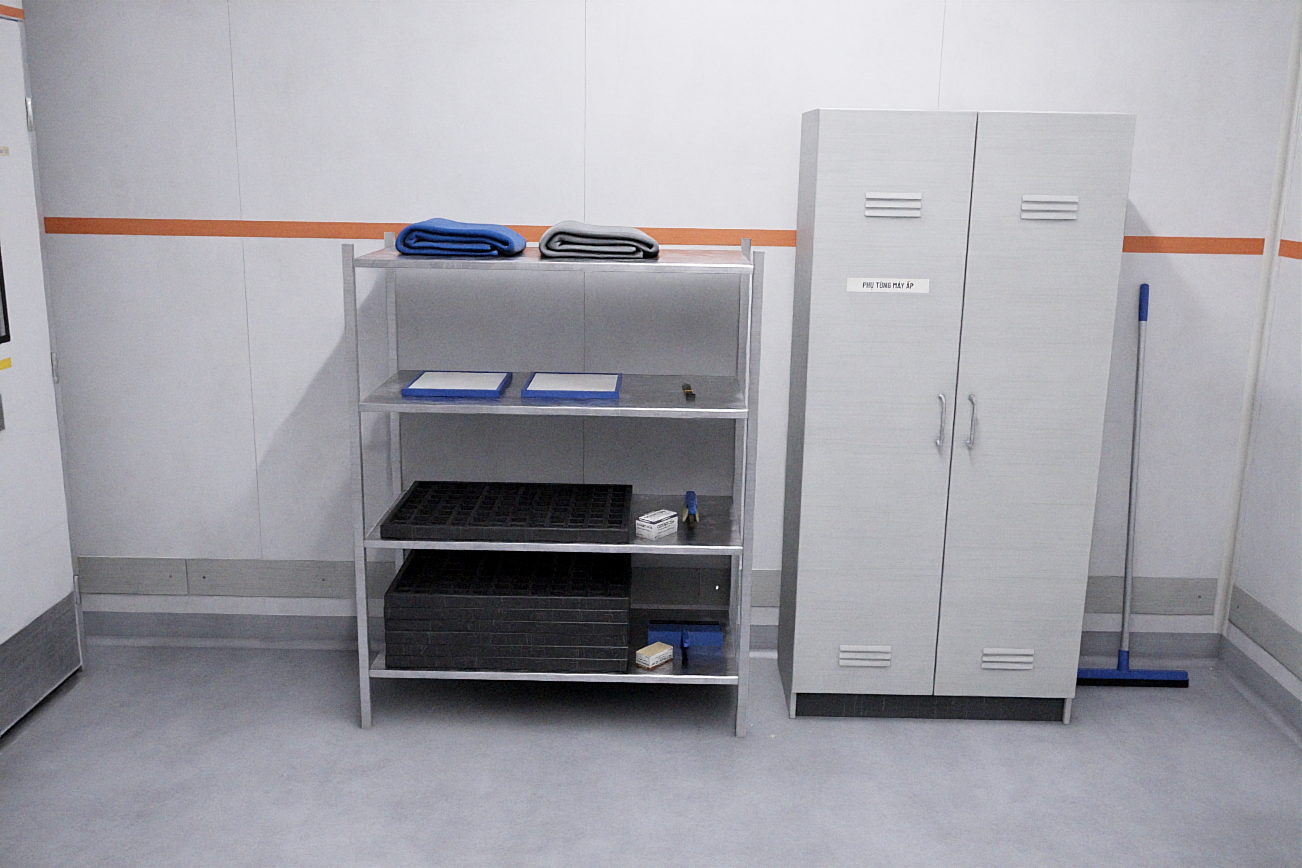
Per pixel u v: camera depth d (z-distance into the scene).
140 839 3.108
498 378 3.797
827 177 3.426
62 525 3.928
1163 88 3.856
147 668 4.127
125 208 3.982
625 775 3.470
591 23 3.830
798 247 3.840
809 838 3.165
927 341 3.531
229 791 3.347
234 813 3.237
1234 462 4.139
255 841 3.108
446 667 3.697
